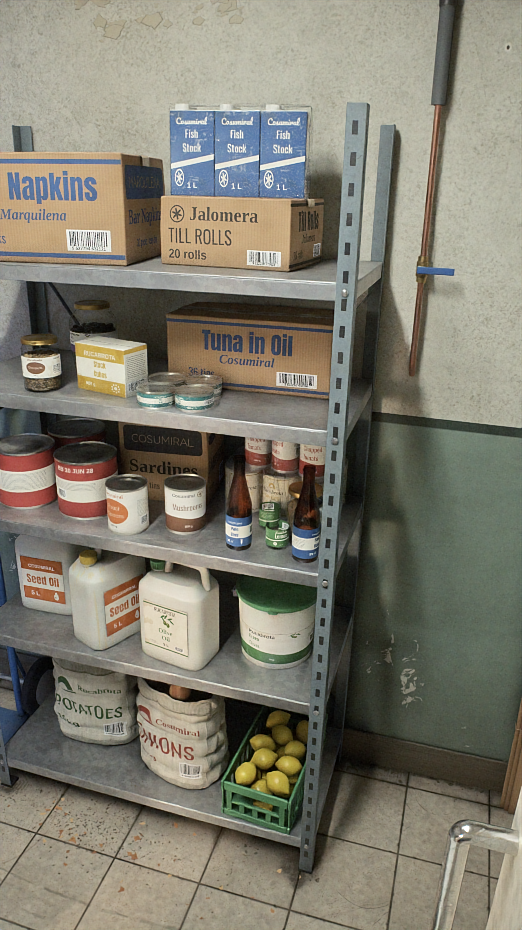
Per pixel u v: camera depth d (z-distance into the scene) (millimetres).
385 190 1583
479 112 1484
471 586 1897
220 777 1998
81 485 1675
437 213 1583
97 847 1903
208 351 1606
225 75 1604
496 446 1738
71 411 1530
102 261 1433
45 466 1749
